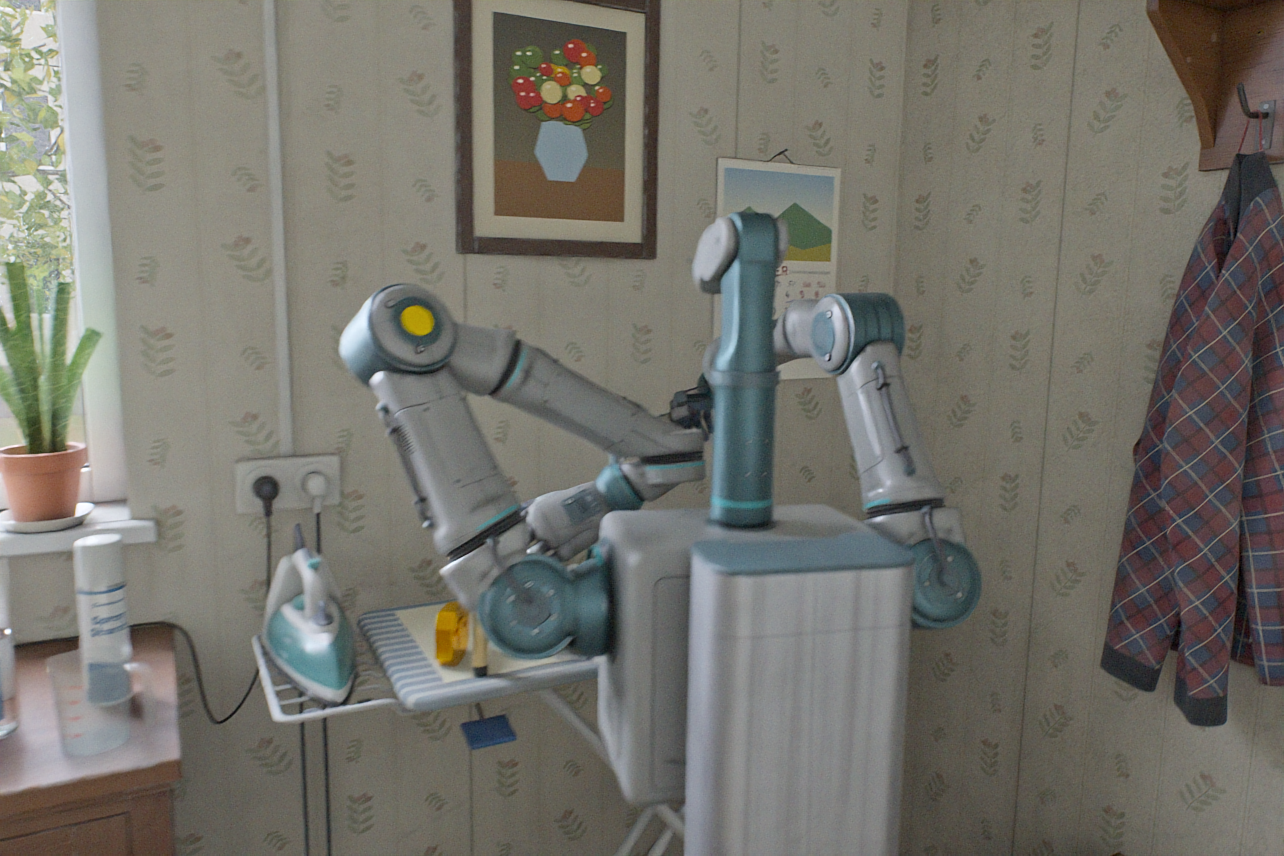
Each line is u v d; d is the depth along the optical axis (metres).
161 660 1.249
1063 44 1.577
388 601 1.554
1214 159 1.347
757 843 0.736
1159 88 1.432
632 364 1.707
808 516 0.942
